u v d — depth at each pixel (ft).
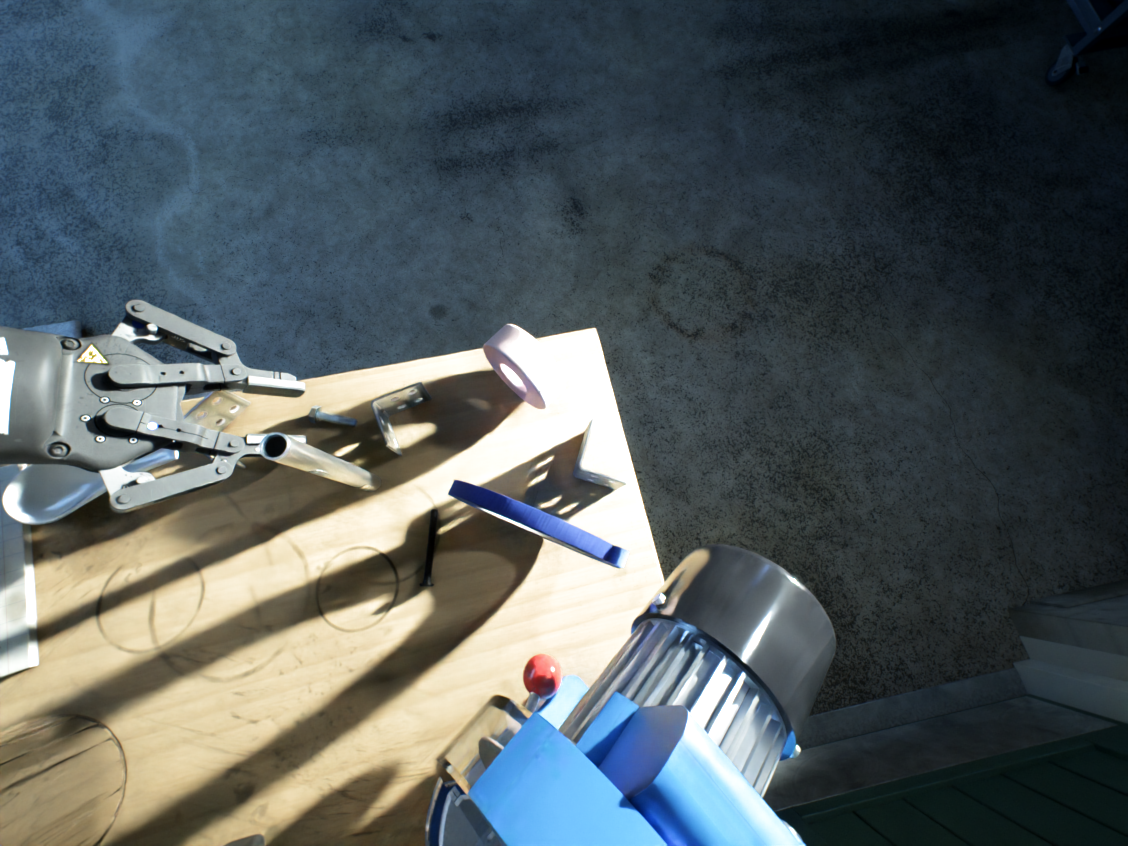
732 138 4.815
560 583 1.164
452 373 1.294
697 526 3.811
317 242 4.338
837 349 4.262
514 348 1.078
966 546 3.856
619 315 4.271
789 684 0.638
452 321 4.192
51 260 4.183
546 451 1.248
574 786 0.449
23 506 1.130
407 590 1.146
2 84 4.611
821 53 5.127
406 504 1.199
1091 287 4.507
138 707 1.067
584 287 4.330
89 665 1.085
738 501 3.876
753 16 5.226
